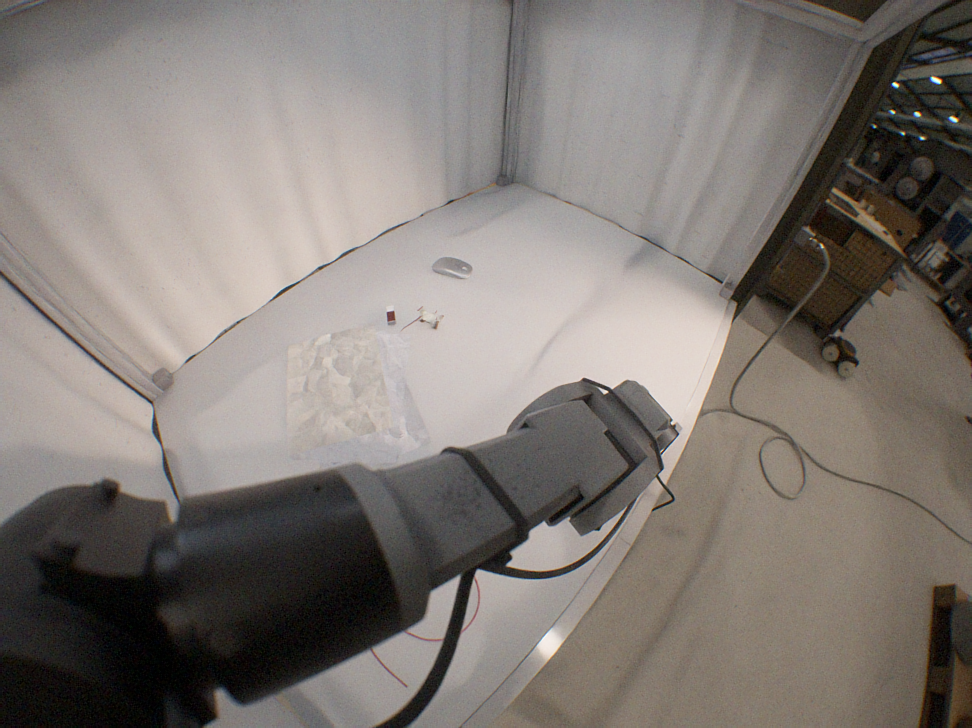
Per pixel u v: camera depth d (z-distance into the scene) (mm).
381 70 589
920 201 2117
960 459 1212
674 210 864
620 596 1013
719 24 436
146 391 516
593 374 648
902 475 1208
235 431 525
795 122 472
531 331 710
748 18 384
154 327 511
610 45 635
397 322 711
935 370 1875
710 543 1118
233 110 415
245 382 594
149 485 372
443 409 587
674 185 810
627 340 709
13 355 184
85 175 260
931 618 641
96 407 333
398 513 77
